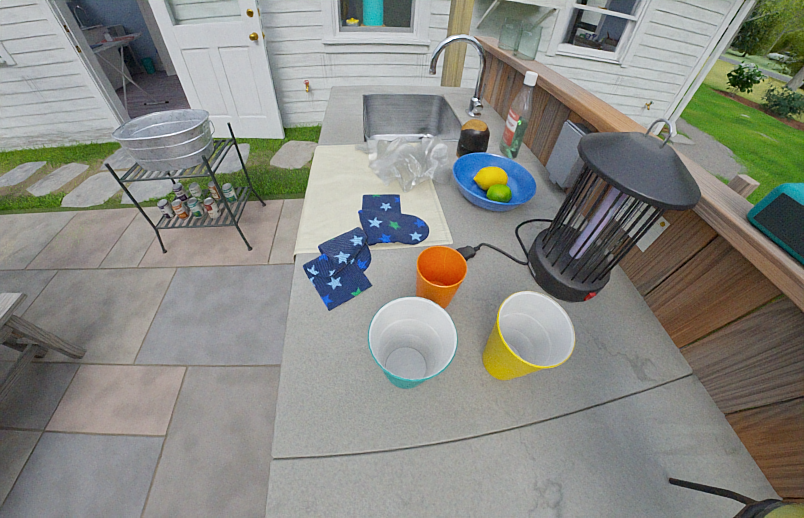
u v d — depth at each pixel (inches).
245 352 46.20
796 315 9.21
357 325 15.73
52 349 37.20
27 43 68.74
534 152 31.10
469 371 14.05
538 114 29.55
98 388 37.98
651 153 10.96
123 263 57.12
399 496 9.90
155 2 67.35
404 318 13.07
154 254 59.92
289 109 102.84
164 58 158.01
